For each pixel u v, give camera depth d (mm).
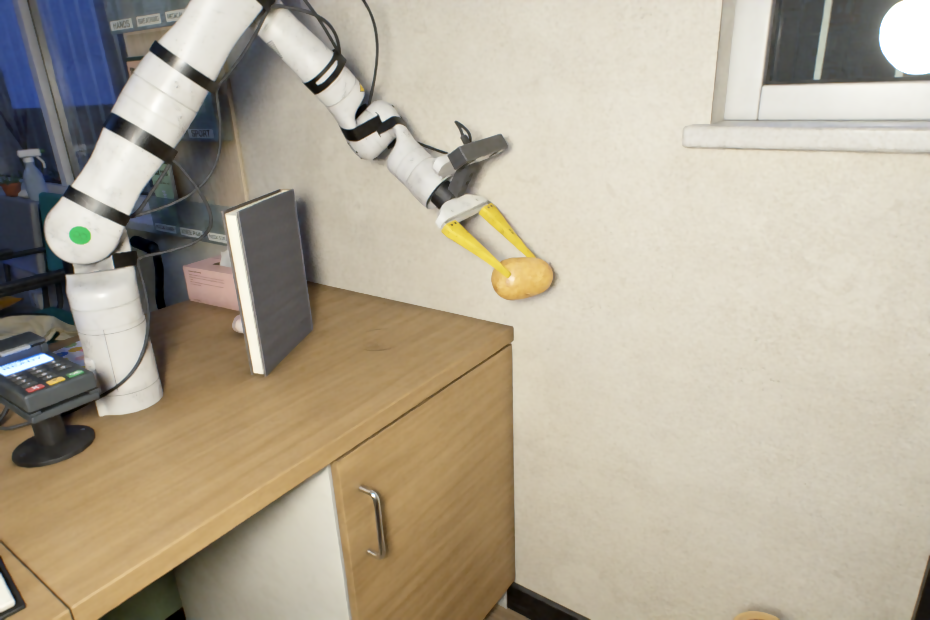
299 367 1069
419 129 1197
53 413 761
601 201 1023
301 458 806
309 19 1274
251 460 806
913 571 917
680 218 956
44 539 677
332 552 936
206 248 1780
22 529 694
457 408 1094
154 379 961
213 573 1240
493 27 1039
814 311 885
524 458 1307
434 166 972
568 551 1316
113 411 932
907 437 866
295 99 1373
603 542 1251
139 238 1633
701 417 1039
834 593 999
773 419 969
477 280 1230
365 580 959
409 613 1081
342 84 971
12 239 2327
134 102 812
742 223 905
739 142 836
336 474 869
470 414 1134
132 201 848
